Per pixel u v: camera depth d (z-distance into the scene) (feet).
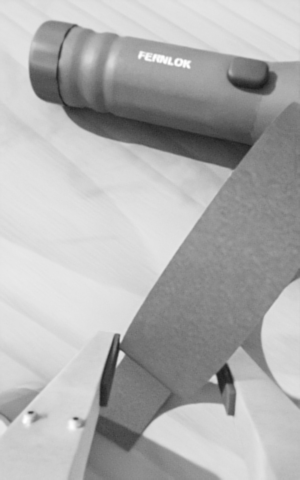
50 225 0.646
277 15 0.719
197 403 0.572
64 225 0.644
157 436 0.564
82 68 0.583
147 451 0.560
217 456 0.555
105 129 0.681
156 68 0.560
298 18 0.715
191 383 0.349
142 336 0.352
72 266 0.628
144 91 0.570
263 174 0.311
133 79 0.568
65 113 0.692
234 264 0.301
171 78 0.556
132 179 0.658
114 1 0.743
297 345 0.584
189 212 0.640
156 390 0.557
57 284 0.622
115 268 0.624
